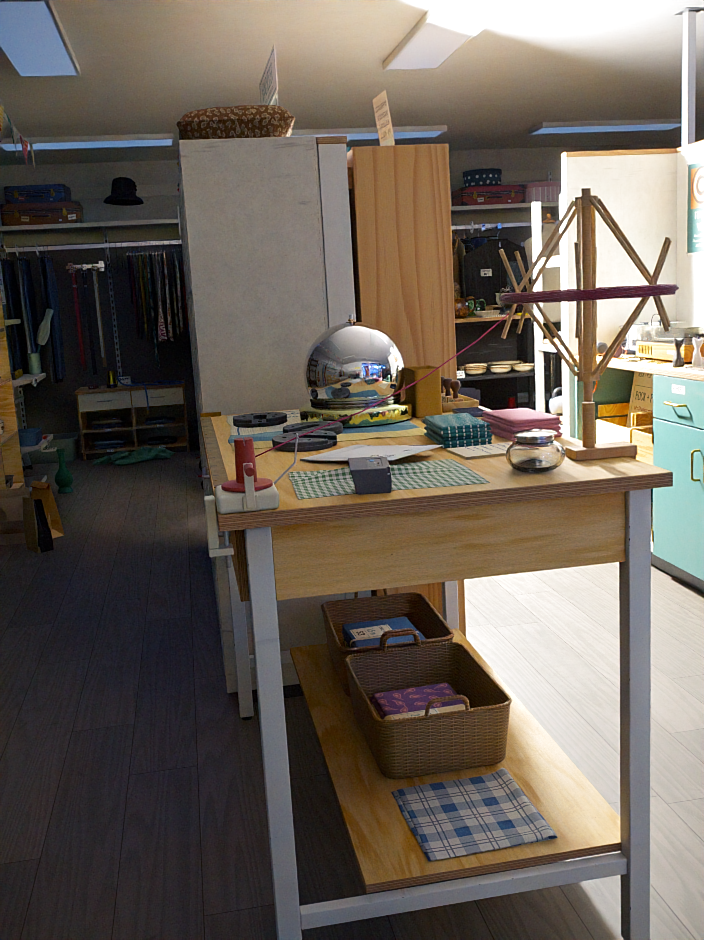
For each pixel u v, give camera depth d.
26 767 2.525
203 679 3.044
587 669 2.944
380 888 1.614
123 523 5.305
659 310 1.518
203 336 2.612
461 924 1.801
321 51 4.580
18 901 1.951
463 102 6.055
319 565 1.470
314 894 1.917
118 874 2.024
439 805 1.832
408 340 2.719
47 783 2.432
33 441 6.264
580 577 3.859
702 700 2.683
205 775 2.425
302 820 2.190
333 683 2.447
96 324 7.838
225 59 4.624
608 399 4.487
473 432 1.859
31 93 5.098
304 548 1.461
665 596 3.570
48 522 5.031
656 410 3.670
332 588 1.481
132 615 3.716
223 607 2.757
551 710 2.677
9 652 3.390
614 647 3.106
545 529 1.529
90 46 4.254
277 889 1.543
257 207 2.577
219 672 3.093
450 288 2.714
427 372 2.308
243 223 2.578
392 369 2.235
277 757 1.502
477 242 7.793
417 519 1.486
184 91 5.268
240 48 4.438
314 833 2.134
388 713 2.106
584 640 3.182
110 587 4.105
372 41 4.452
